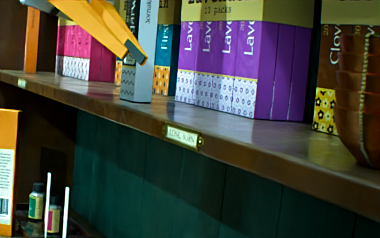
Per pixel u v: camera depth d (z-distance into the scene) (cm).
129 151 113.4
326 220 62.6
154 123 58.2
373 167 36.4
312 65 65.3
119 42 54.0
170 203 97.6
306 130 56.4
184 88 77.3
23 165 140.4
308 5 62.8
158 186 101.8
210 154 48.4
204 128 50.8
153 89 91.9
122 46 53.8
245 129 52.6
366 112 34.7
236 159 44.8
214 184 85.0
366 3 49.6
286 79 63.5
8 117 116.1
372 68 34.3
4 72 124.4
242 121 59.6
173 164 96.9
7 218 119.0
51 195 120.3
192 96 75.5
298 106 64.6
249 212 76.7
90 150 133.2
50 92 91.7
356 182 32.8
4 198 118.5
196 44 74.5
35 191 128.7
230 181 81.2
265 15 61.4
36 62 124.7
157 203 102.0
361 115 34.8
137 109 63.0
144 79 71.3
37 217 129.0
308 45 63.7
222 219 82.8
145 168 106.8
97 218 128.4
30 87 103.2
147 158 106.1
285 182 39.2
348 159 39.7
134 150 111.3
